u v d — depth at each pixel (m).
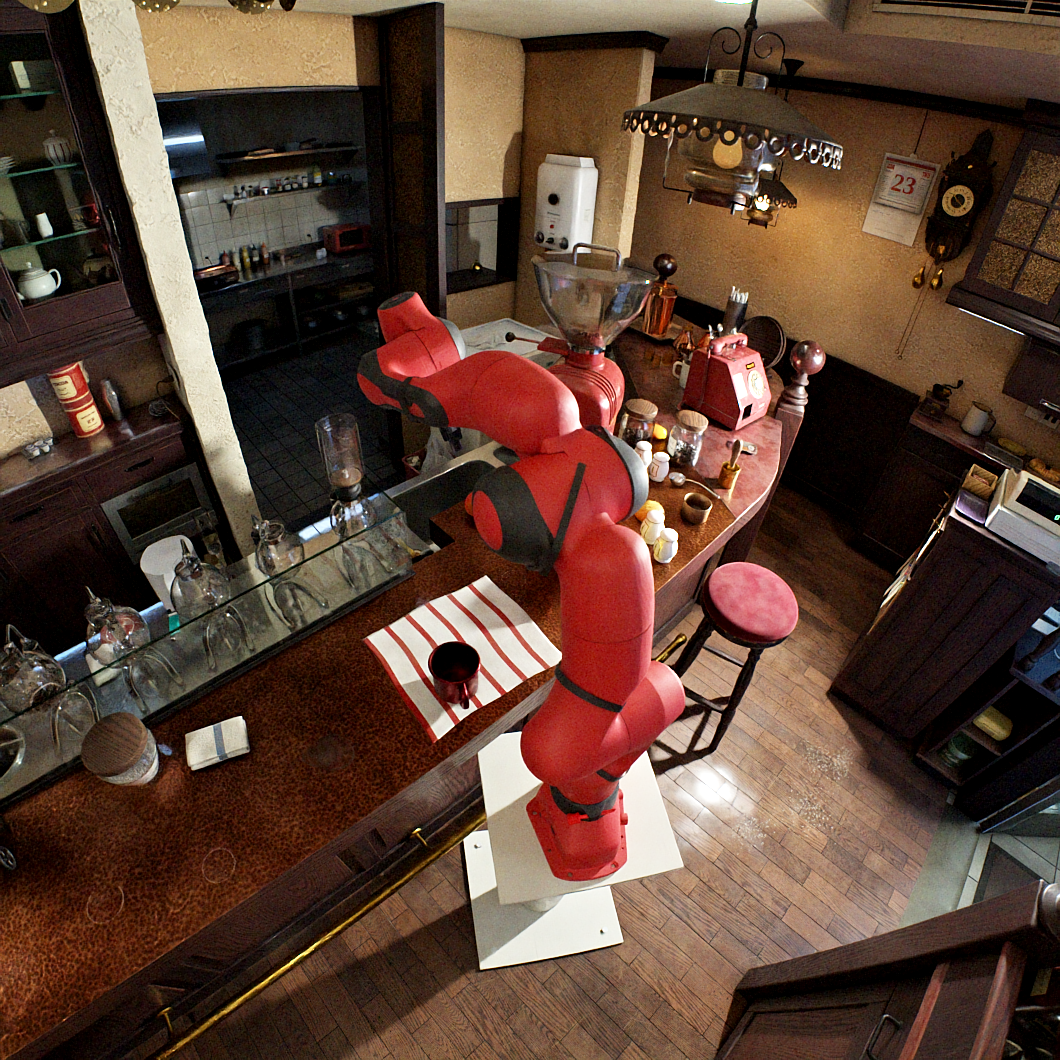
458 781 1.537
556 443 0.599
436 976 1.296
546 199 2.303
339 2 1.366
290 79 1.563
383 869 1.522
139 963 0.542
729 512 1.359
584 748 0.635
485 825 1.675
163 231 1.324
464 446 2.642
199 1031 0.976
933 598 1.569
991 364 2.053
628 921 1.438
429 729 0.873
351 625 1.031
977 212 1.811
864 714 1.995
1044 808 1.376
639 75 1.799
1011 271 1.636
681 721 2.007
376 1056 1.119
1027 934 0.503
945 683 1.635
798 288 2.640
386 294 2.412
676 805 1.742
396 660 0.976
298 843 0.704
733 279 2.908
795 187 2.373
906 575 1.723
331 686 0.923
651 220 3.108
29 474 1.474
